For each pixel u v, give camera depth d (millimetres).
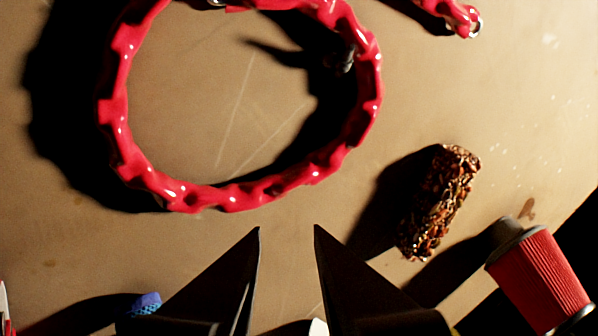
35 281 369
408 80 409
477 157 427
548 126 494
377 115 387
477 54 425
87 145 345
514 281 458
